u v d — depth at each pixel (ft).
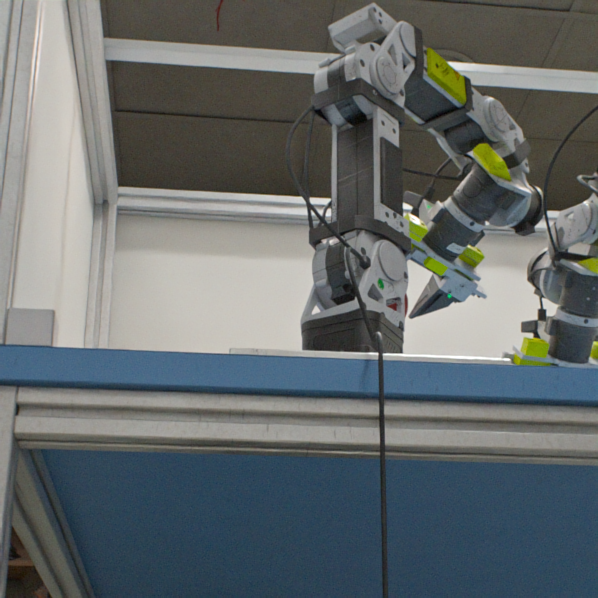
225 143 12.005
